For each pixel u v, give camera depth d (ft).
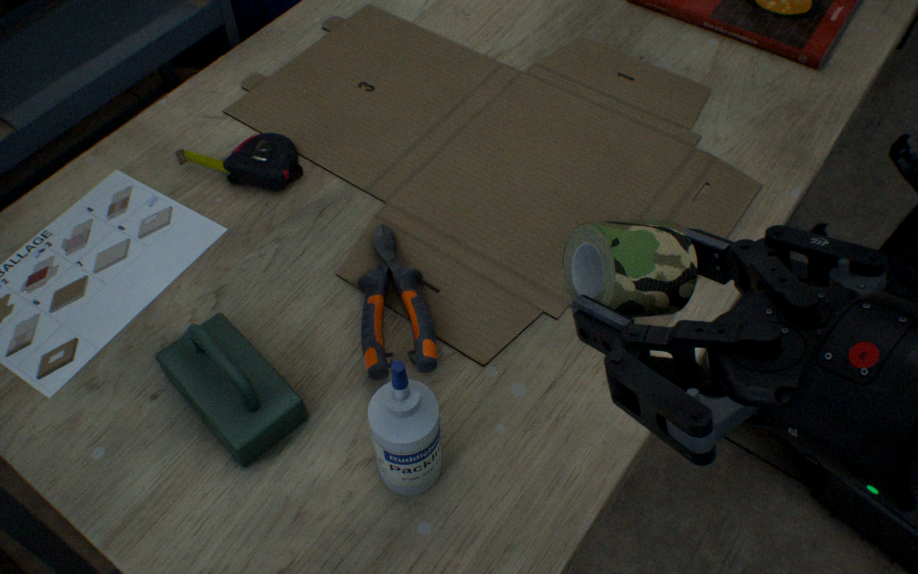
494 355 2.372
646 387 1.088
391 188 2.808
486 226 2.690
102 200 2.804
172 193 2.822
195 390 2.196
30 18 5.156
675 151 2.897
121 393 2.326
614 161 2.871
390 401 1.836
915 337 0.919
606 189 2.786
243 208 2.772
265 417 2.140
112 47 4.884
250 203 2.787
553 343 2.406
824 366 0.964
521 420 2.249
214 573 2.002
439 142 2.950
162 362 2.257
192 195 2.815
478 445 2.204
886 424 0.900
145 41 4.936
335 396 2.306
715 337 1.105
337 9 3.497
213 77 3.220
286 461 2.185
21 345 2.432
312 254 2.639
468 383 2.325
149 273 2.598
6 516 3.569
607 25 3.391
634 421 2.242
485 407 2.276
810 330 1.094
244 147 2.828
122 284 2.572
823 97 3.084
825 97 3.084
